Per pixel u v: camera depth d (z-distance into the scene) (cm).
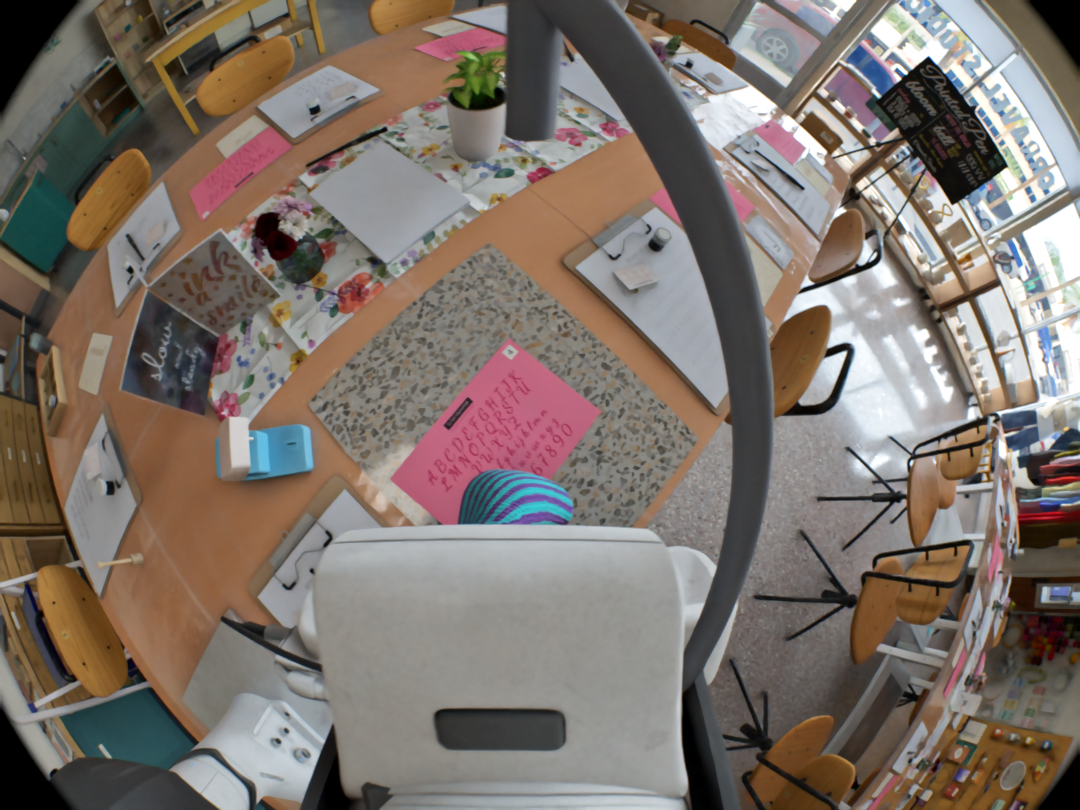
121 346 34.3
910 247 206.3
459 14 67.1
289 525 38.3
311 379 42.4
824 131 187.7
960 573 47.2
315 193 46.3
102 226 39.9
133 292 35.9
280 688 31.3
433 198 49.8
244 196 44.6
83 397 29.6
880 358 173.9
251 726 23.2
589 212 55.5
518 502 26.1
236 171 44.9
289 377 41.8
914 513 94.2
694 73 77.1
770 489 137.5
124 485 30.6
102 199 34.5
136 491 31.5
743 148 69.0
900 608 62.5
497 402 46.5
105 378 32.3
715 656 11.5
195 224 41.5
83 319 31.0
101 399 31.4
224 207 43.4
